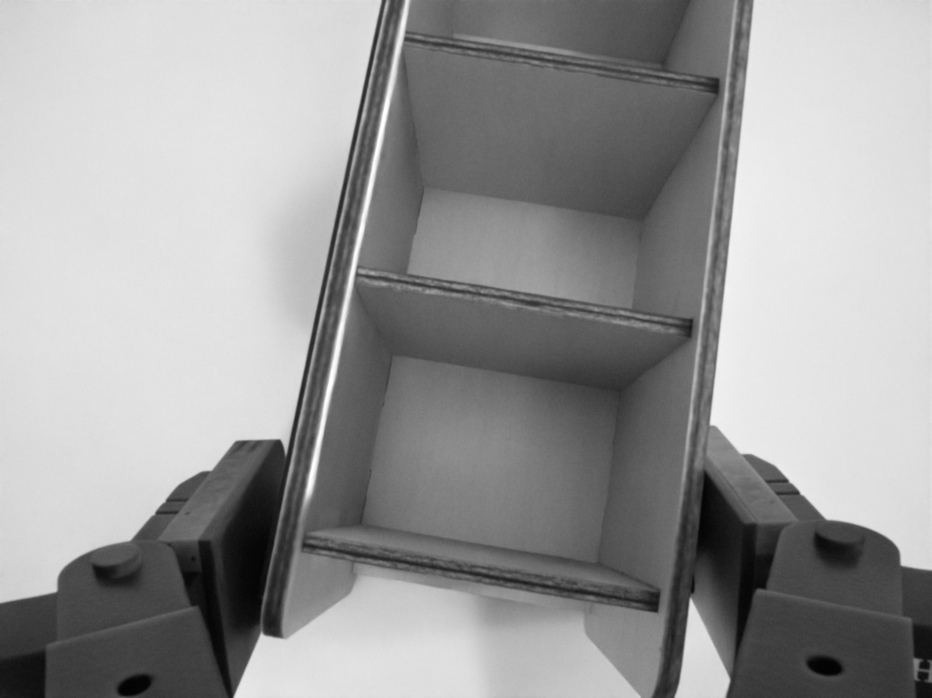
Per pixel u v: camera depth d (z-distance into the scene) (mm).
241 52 196
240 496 105
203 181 190
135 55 196
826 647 60
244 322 183
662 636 104
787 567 81
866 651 59
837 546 83
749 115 193
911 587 85
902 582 86
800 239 187
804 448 178
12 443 178
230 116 193
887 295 184
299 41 197
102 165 191
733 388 180
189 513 100
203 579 94
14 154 191
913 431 179
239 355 182
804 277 185
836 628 62
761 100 194
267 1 199
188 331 183
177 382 181
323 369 111
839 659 58
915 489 176
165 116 193
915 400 180
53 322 184
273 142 192
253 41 197
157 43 197
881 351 182
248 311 184
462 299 116
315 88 194
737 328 183
